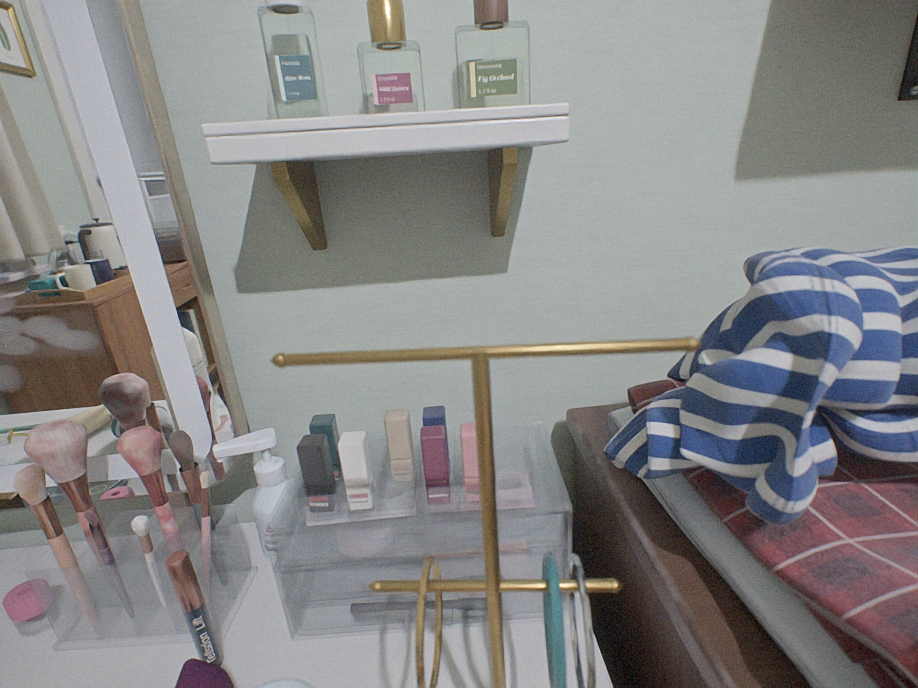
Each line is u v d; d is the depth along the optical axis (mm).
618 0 437
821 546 264
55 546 407
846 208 524
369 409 558
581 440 494
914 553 249
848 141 499
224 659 409
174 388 460
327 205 476
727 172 499
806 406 245
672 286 538
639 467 340
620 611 457
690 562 334
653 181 496
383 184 474
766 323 265
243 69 430
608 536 473
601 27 443
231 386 475
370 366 539
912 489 299
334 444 409
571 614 290
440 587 251
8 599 434
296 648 414
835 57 470
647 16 444
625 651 453
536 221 500
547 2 433
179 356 449
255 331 514
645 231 513
